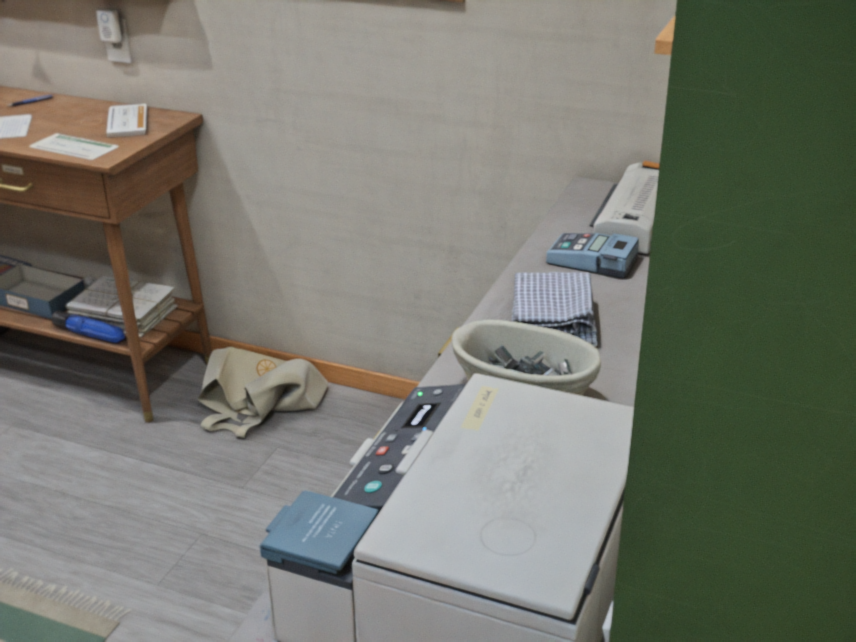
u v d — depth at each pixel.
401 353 3.072
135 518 2.693
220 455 2.914
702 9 0.554
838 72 0.543
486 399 1.431
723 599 0.734
